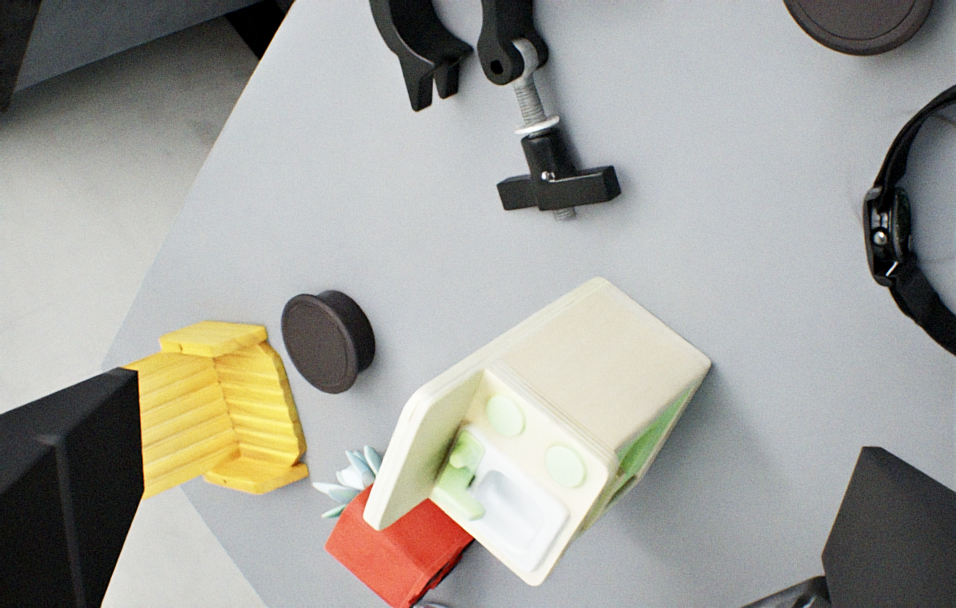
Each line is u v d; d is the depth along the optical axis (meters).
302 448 0.689
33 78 1.216
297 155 0.594
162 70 1.448
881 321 0.413
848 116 0.390
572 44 0.457
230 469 0.716
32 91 1.316
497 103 0.494
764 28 0.398
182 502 1.147
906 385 0.415
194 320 0.722
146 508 1.122
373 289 0.595
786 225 0.425
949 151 0.370
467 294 0.552
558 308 0.467
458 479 0.444
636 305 0.484
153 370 0.689
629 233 0.475
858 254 0.409
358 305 0.607
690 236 0.456
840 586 0.074
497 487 0.461
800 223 0.421
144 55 1.445
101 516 0.068
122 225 1.288
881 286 0.407
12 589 0.055
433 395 0.408
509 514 0.462
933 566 0.062
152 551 1.100
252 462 0.720
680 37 0.423
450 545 0.596
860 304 0.416
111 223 1.281
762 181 0.424
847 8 0.353
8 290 1.163
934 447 0.416
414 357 0.595
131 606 1.057
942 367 0.402
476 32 0.486
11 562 0.055
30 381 1.124
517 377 0.428
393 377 0.612
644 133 0.451
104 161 1.321
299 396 0.677
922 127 0.373
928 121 0.371
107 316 1.215
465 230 0.536
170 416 0.699
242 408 0.710
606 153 0.467
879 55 0.373
